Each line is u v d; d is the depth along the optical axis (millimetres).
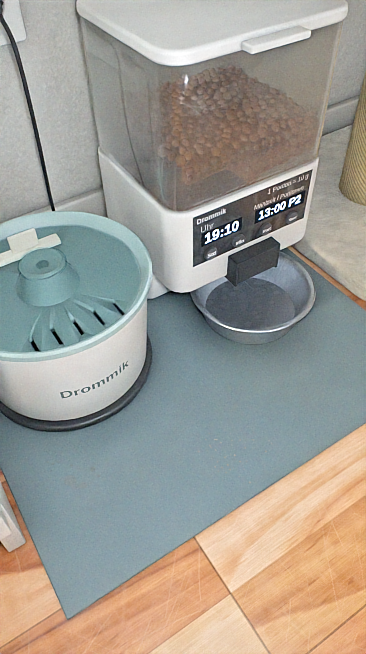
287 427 519
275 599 418
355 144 687
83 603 416
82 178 702
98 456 503
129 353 494
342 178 740
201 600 418
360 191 715
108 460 500
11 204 669
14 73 572
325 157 814
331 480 484
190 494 475
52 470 494
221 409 535
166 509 466
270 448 504
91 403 503
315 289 593
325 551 442
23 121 610
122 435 518
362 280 626
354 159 698
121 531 454
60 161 669
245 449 504
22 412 512
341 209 721
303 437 511
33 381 455
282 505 469
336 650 393
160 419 529
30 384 460
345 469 491
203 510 465
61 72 599
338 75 843
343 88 869
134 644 399
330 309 627
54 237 531
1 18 476
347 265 643
